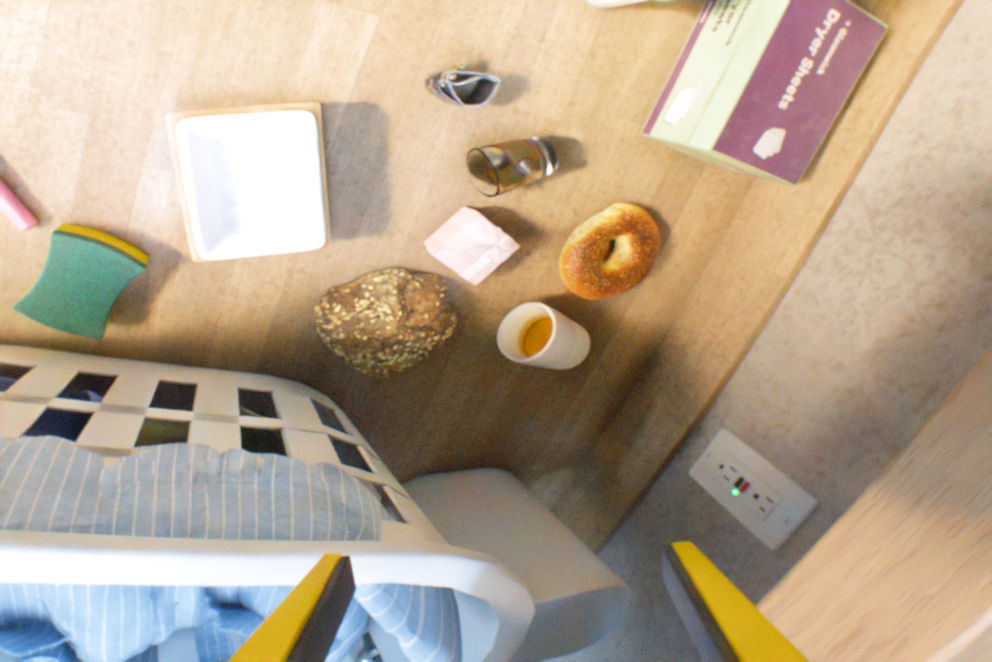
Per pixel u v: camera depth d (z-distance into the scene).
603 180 0.493
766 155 0.421
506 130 0.452
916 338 0.385
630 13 0.431
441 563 0.267
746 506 0.466
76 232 0.389
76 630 0.375
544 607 0.527
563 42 0.430
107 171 0.393
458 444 0.593
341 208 0.448
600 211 0.507
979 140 0.374
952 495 0.099
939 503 0.101
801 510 0.423
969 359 0.353
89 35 0.351
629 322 0.575
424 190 0.458
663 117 0.458
